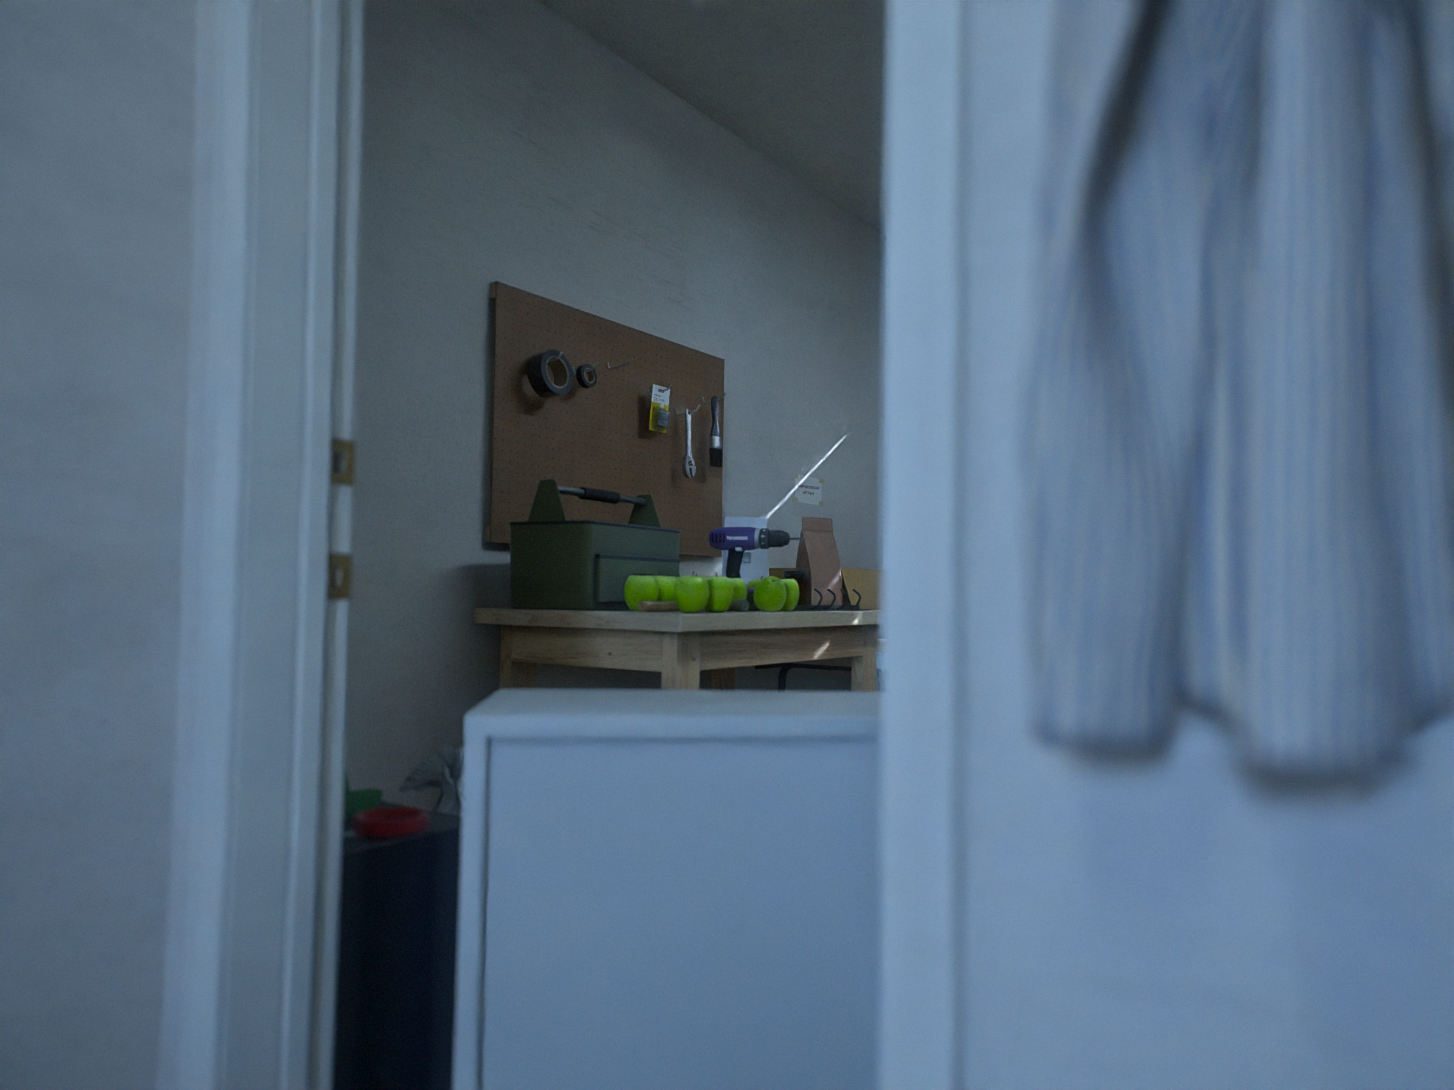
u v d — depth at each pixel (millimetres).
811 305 3932
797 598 2628
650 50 2977
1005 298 723
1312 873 608
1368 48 577
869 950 1331
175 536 1292
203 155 1308
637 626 2243
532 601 2422
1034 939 694
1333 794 604
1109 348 550
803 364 3877
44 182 1180
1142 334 569
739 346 3519
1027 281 715
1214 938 635
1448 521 567
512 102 2661
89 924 1210
